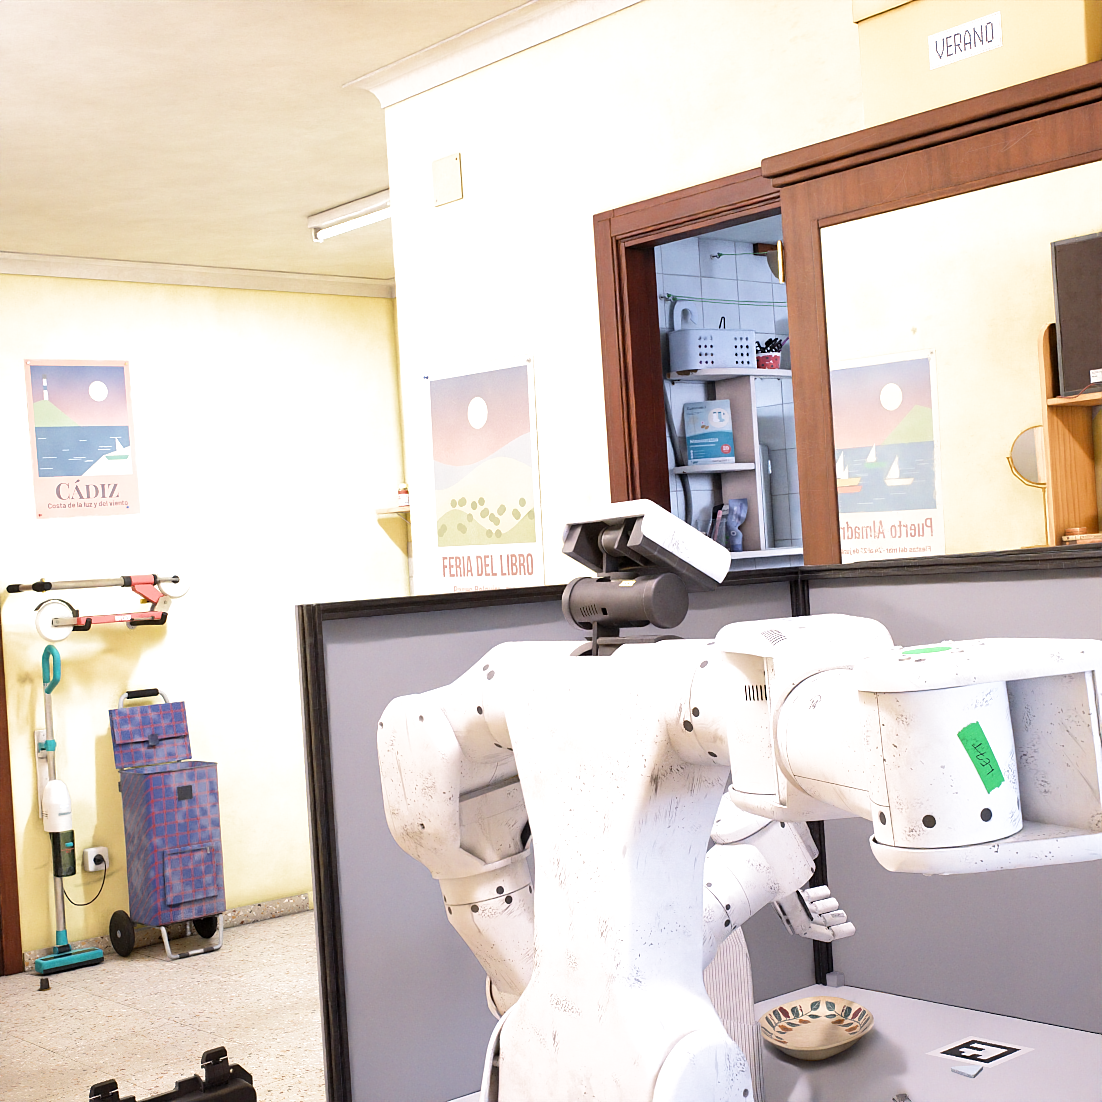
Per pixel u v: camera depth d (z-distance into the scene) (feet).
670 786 4.551
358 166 17.180
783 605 8.159
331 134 15.860
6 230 19.144
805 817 3.905
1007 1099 6.354
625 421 12.199
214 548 22.226
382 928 6.596
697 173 11.606
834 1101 6.456
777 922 8.034
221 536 22.302
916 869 3.231
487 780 5.258
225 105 14.665
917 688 3.191
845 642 3.871
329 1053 6.389
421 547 14.154
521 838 5.465
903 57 8.437
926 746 3.202
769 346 16.202
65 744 20.768
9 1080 15.803
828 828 8.163
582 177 12.471
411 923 6.684
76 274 21.115
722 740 4.325
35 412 20.702
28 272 20.708
